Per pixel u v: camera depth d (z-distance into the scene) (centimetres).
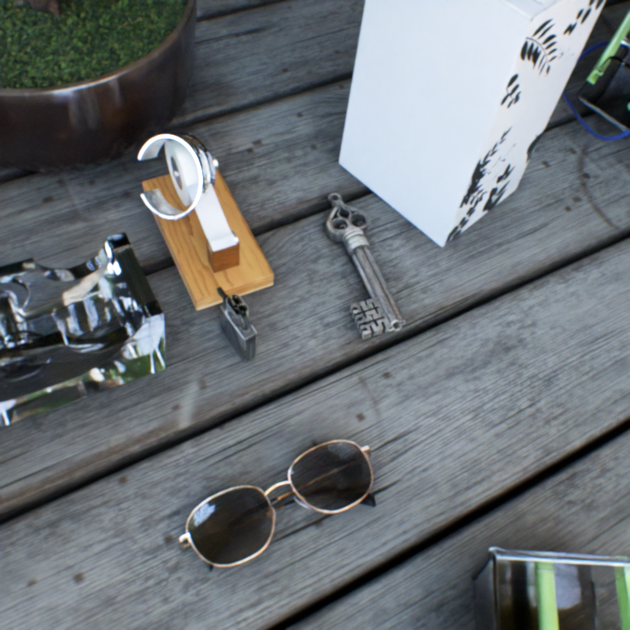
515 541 47.4
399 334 56.1
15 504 45.7
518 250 61.4
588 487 50.0
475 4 43.7
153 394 50.7
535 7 42.0
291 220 62.1
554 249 61.9
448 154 53.4
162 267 58.1
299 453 49.4
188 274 54.8
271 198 61.9
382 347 56.5
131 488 46.8
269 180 63.0
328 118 68.1
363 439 50.4
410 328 56.4
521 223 63.2
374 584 45.0
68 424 48.8
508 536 47.5
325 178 63.8
